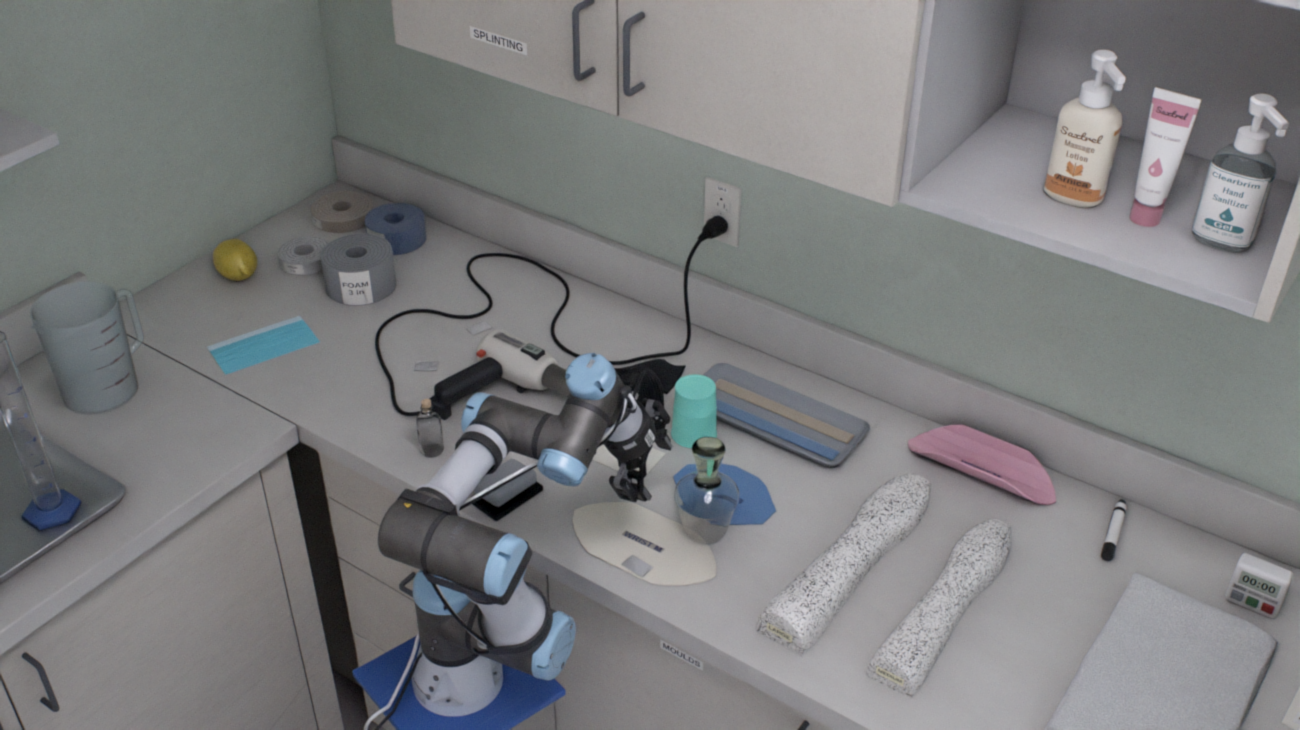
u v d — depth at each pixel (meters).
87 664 2.080
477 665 1.865
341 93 2.755
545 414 1.743
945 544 2.006
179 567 2.171
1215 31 1.666
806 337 2.306
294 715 2.575
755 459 2.159
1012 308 2.056
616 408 1.767
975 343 2.129
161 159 2.481
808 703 1.789
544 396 2.289
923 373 2.194
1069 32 1.776
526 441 1.729
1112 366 2.003
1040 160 1.749
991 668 1.819
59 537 1.987
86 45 2.269
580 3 1.787
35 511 2.041
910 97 1.607
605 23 1.812
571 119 2.407
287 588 2.423
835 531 2.029
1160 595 1.879
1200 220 1.572
